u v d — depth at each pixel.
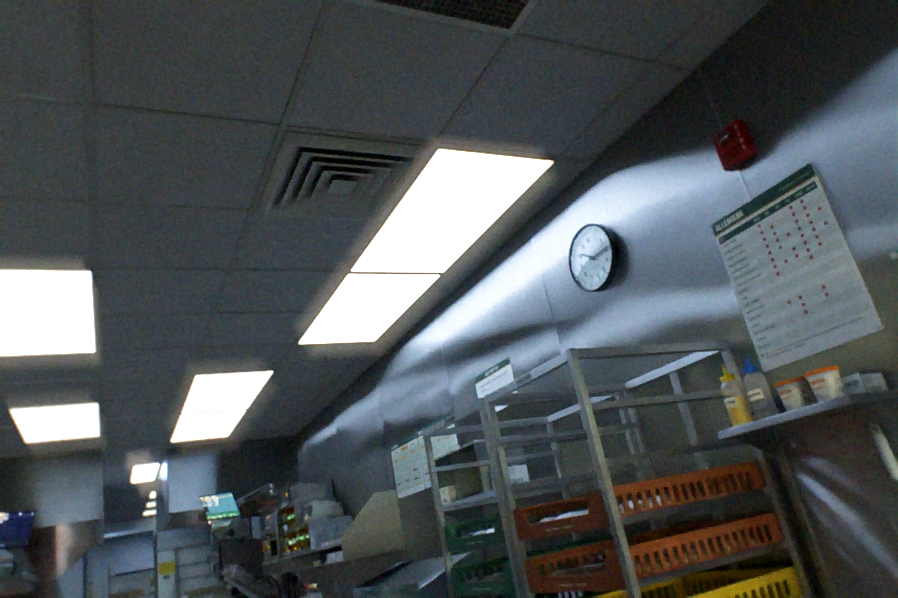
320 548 5.204
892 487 1.801
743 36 2.289
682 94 2.532
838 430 1.934
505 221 3.417
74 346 3.909
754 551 2.018
